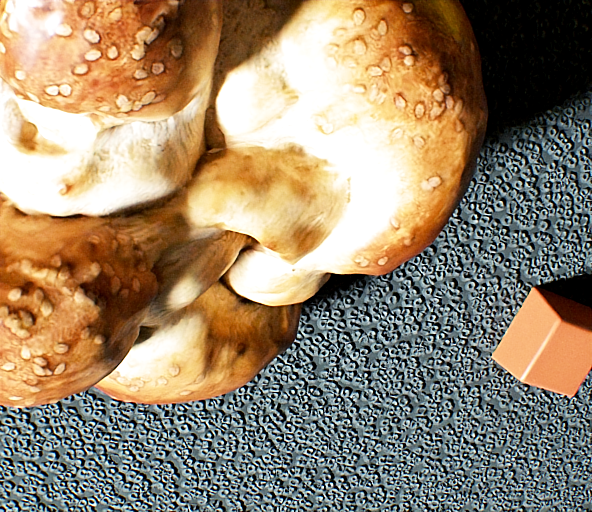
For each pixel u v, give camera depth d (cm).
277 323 22.4
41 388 17.1
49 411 25.0
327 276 21.3
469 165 19.1
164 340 20.2
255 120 17.8
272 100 17.7
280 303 21.0
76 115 15.8
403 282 26.3
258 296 20.8
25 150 16.3
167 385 20.8
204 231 18.3
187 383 21.0
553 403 30.1
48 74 14.2
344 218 19.5
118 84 14.5
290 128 18.3
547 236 27.0
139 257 17.6
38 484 26.0
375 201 19.1
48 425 25.2
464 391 28.8
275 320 22.4
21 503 26.2
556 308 26.9
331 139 18.5
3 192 17.1
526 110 24.9
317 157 19.0
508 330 28.0
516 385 29.3
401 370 27.7
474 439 29.8
